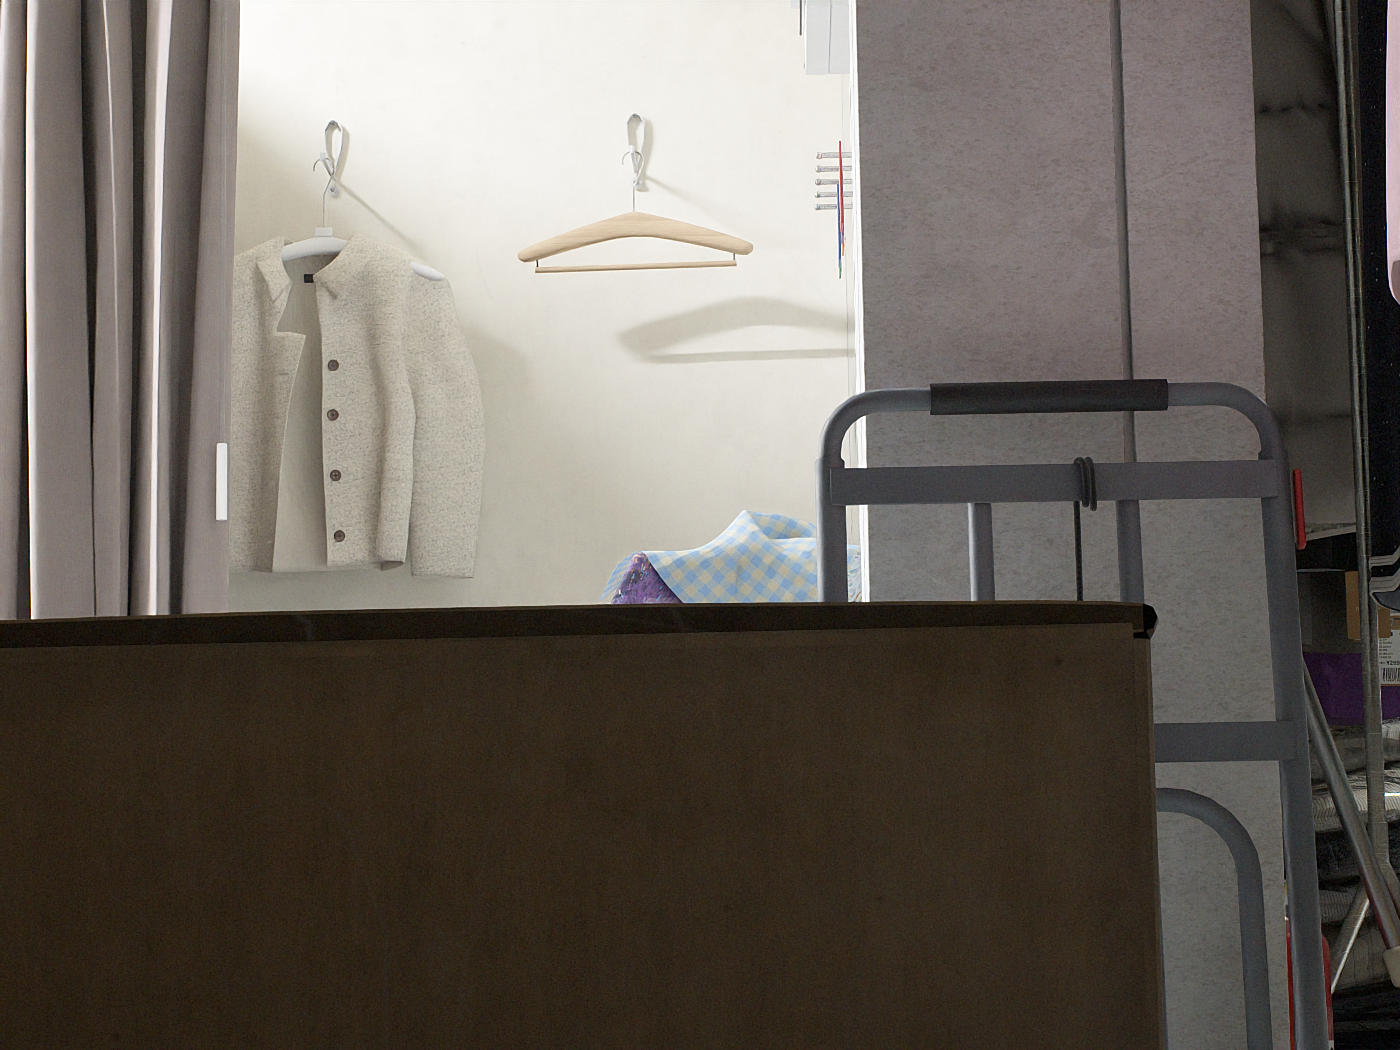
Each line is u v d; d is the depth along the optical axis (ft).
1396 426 10.779
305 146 20.860
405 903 1.021
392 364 20.041
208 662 1.036
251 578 20.507
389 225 20.779
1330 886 13.080
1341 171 12.800
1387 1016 12.617
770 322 20.637
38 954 1.025
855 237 11.886
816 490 10.774
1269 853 10.842
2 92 16.974
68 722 1.035
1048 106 11.190
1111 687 1.018
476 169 20.813
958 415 11.059
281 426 19.950
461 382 20.210
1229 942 10.808
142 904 1.026
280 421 19.960
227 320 16.987
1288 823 10.371
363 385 20.166
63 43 17.097
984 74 11.210
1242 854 10.243
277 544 20.207
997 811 1.014
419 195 20.800
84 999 1.023
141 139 17.170
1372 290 10.958
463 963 1.018
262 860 1.025
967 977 1.008
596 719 1.026
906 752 1.018
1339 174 12.993
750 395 20.580
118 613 16.810
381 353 20.074
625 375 20.616
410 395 20.055
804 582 12.720
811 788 1.019
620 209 20.756
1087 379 11.064
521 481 20.545
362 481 20.101
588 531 20.493
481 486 20.189
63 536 16.791
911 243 11.140
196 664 1.036
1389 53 9.432
